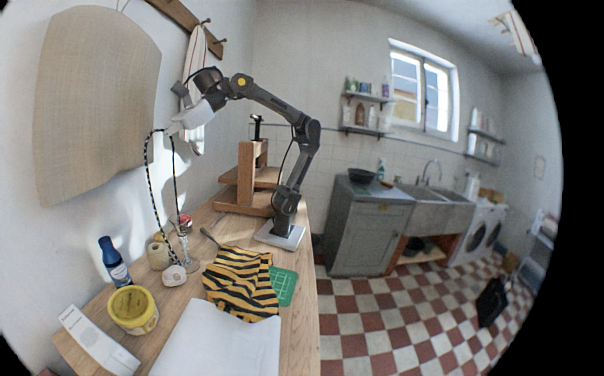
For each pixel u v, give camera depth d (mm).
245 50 1342
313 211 1880
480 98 993
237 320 295
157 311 266
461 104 1153
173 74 554
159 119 534
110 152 300
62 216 215
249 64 1526
